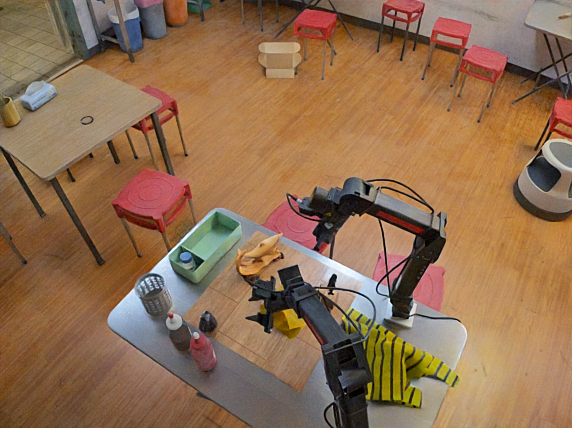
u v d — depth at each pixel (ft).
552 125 8.591
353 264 7.922
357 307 4.624
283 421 3.860
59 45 13.845
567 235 8.333
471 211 8.780
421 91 11.717
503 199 9.000
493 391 6.332
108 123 6.838
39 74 12.614
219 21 14.656
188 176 9.527
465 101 11.403
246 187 9.288
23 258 7.859
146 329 4.471
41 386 6.393
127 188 7.131
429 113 11.039
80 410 6.175
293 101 11.439
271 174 9.558
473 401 6.246
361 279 4.860
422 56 13.000
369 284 4.815
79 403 6.247
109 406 6.237
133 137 10.454
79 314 7.265
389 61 12.793
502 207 8.849
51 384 6.425
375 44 13.499
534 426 5.925
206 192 9.192
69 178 9.510
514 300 7.385
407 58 12.914
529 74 12.179
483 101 11.412
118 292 7.559
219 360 4.246
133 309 4.627
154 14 13.169
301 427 3.824
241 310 4.605
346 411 2.987
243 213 8.783
